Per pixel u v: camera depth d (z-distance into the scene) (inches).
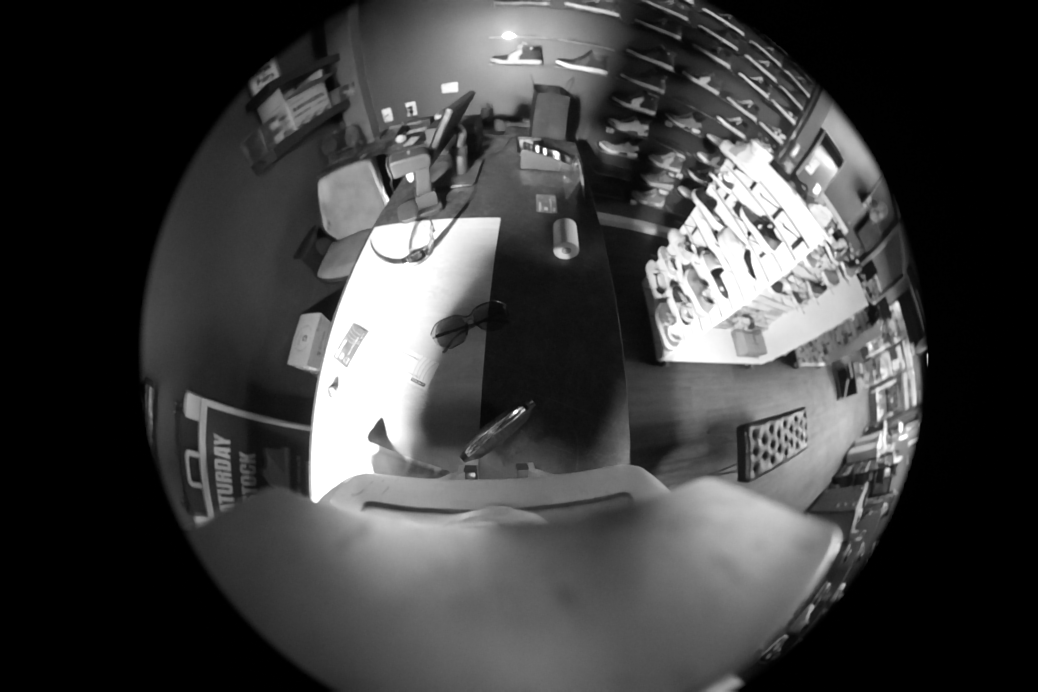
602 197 71.41
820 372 69.87
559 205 22.53
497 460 14.16
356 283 17.60
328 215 38.77
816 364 64.01
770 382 63.79
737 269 25.41
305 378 46.37
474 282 18.21
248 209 17.50
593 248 20.61
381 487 4.34
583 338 17.39
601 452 14.75
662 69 23.10
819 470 50.29
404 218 19.93
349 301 16.95
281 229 30.12
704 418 57.64
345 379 14.76
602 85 32.95
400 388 15.01
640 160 54.66
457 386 15.42
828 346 44.84
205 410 11.49
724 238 26.77
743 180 22.09
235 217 14.63
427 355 15.96
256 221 21.28
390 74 23.50
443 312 17.15
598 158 56.66
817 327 34.62
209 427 11.78
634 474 5.22
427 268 18.45
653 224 79.30
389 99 31.43
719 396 60.27
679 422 56.89
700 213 35.74
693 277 37.57
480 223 20.60
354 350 15.52
